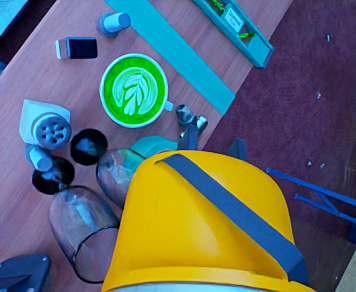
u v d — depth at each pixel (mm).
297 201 2794
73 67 401
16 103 372
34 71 375
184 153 119
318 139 2764
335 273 3654
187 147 137
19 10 1073
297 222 2877
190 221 97
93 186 455
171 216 99
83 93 416
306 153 2701
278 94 2298
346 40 2666
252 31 557
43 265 381
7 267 388
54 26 377
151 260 87
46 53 378
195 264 86
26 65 369
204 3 473
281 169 2537
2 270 385
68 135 323
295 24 2231
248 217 92
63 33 384
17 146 383
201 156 118
